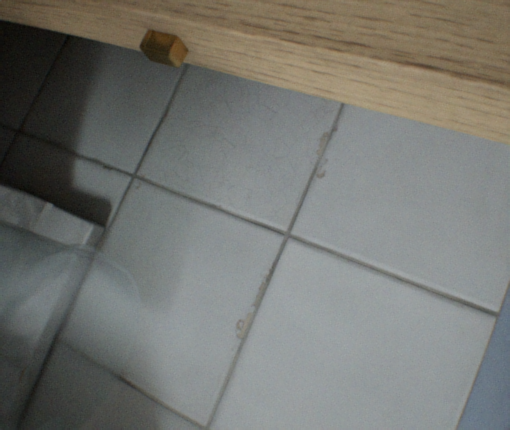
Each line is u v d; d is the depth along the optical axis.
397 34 0.177
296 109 0.373
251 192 0.365
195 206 0.377
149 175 0.398
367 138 0.349
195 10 0.209
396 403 0.296
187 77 0.413
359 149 0.348
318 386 0.313
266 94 0.385
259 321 0.336
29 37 0.491
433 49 0.171
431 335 0.301
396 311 0.311
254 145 0.376
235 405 0.325
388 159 0.340
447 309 0.302
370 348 0.309
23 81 0.475
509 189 0.310
